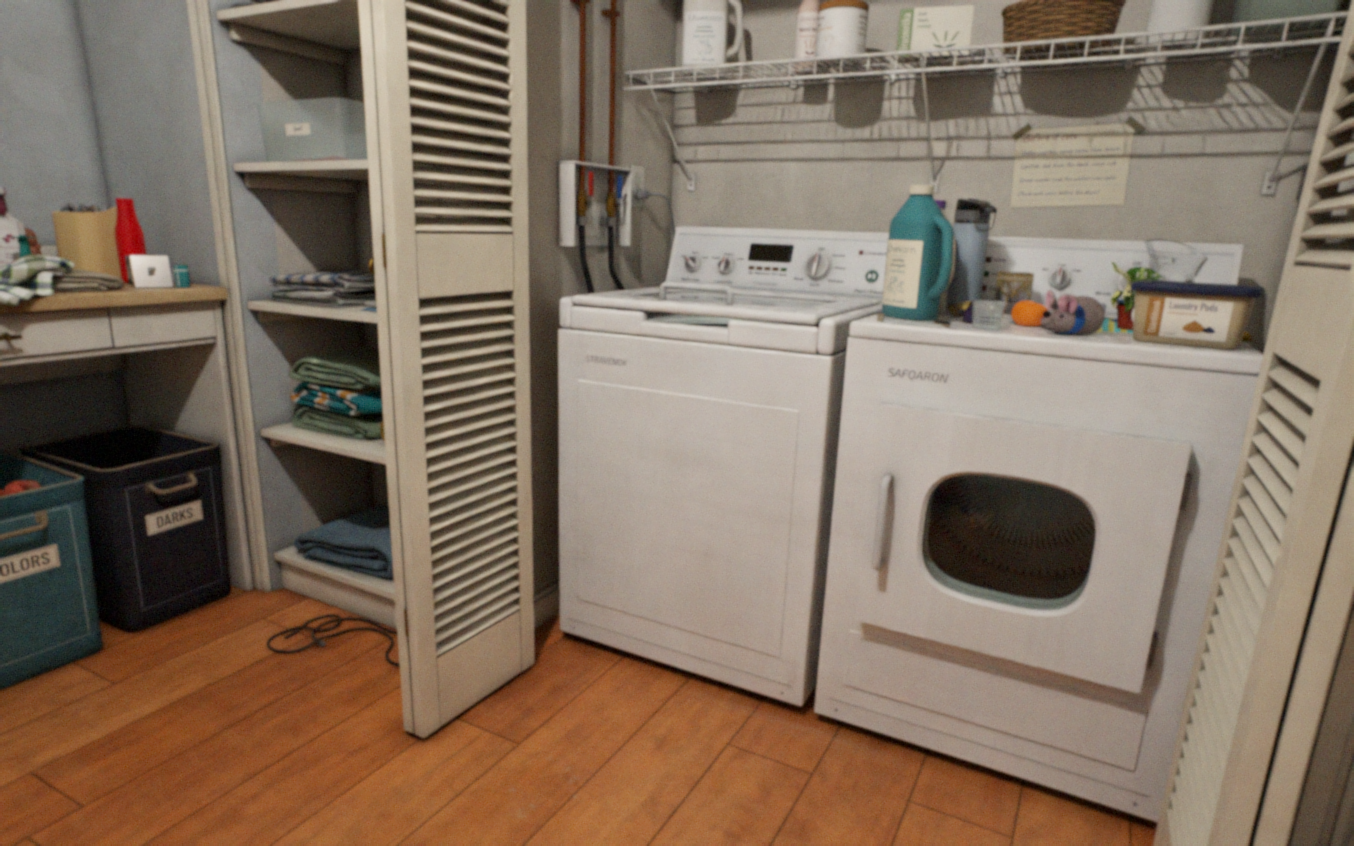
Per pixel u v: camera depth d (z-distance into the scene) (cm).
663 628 198.1
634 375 186.3
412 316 150.3
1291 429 100.6
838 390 170.0
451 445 165.6
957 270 183.3
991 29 201.1
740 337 171.1
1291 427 101.2
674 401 182.1
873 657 171.6
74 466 204.7
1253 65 178.2
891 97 216.1
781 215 238.3
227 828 146.4
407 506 157.7
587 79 206.9
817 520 171.7
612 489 196.1
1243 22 160.8
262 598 234.7
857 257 211.4
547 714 183.4
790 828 150.4
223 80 203.1
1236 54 178.4
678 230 237.4
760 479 175.7
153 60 213.1
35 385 229.3
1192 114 185.1
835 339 162.6
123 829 145.8
